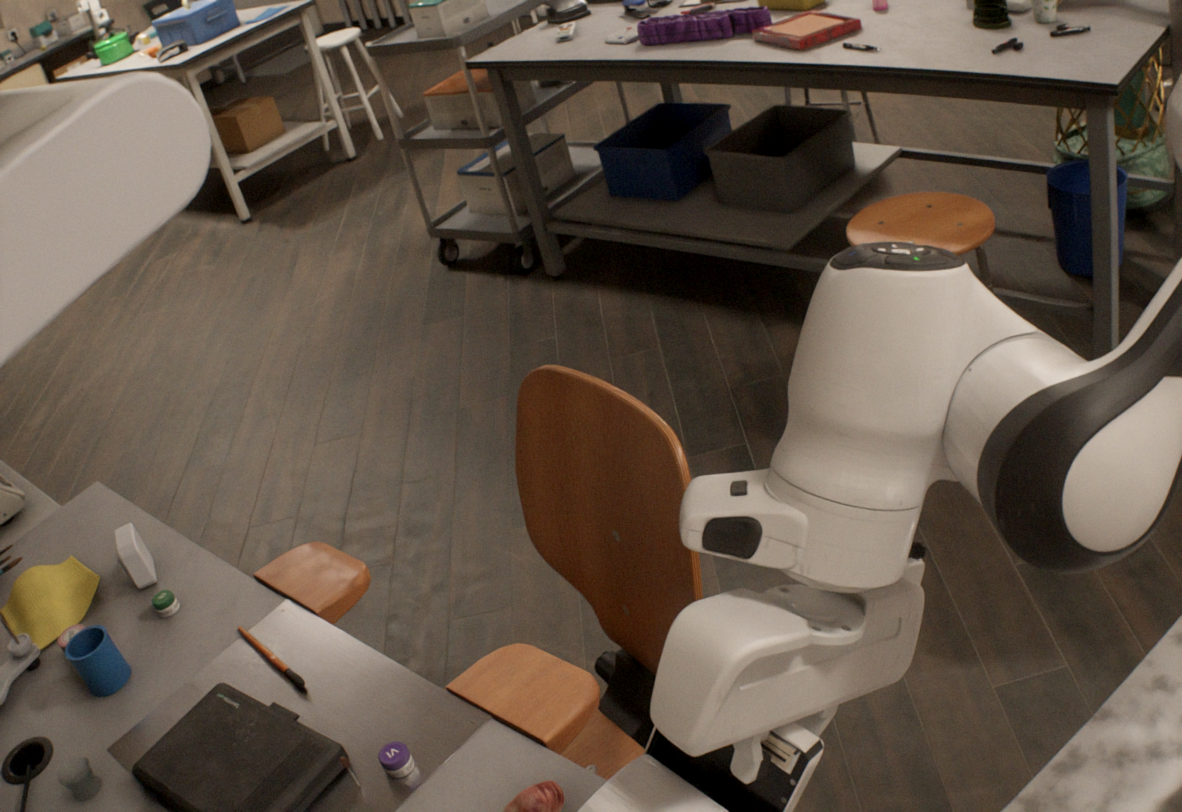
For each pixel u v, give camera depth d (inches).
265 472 127.20
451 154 204.90
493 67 129.96
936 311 21.53
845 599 26.01
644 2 128.12
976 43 96.02
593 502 54.72
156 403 150.26
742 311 130.02
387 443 125.57
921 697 78.14
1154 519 19.73
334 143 232.96
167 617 53.38
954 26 101.51
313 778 41.01
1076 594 81.75
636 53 116.78
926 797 71.02
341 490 120.01
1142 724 38.30
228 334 162.97
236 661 49.30
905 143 159.52
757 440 108.81
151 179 15.67
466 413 126.58
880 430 22.09
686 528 23.83
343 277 168.93
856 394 22.01
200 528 120.90
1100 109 85.34
